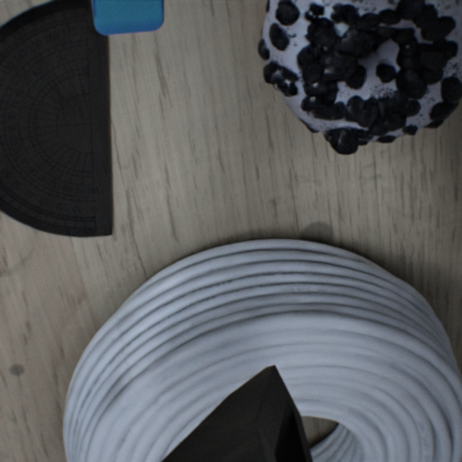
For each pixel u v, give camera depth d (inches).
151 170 16.06
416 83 14.42
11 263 16.58
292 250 16.77
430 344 16.53
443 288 18.35
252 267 16.28
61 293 17.06
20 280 16.79
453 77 14.52
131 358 16.05
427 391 16.66
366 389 16.37
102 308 17.37
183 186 16.31
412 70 14.42
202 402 15.82
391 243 17.60
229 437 4.90
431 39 14.05
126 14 9.40
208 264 16.40
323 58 14.10
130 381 15.89
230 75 15.38
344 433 18.47
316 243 16.94
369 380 16.12
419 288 18.26
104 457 16.34
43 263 16.68
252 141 16.06
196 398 15.77
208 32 14.94
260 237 17.09
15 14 14.29
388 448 17.29
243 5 14.79
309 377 15.87
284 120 15.95
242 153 16.15
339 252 17.02
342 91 14.51
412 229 17.51
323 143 16.29
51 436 18.79
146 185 16.19
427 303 17.77
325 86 14.34
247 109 15.74
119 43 14.81
